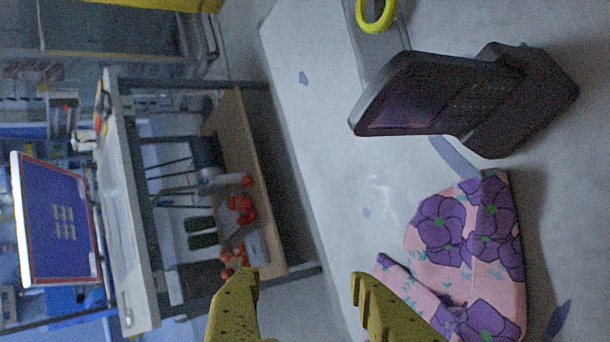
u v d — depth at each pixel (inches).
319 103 20.97
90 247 82.70
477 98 10.84
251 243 86.88
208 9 111.22
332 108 20.14
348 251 20.13
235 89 89.48
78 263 77.35
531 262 12.67
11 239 241.64
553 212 12.00
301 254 89.58
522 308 12.36
